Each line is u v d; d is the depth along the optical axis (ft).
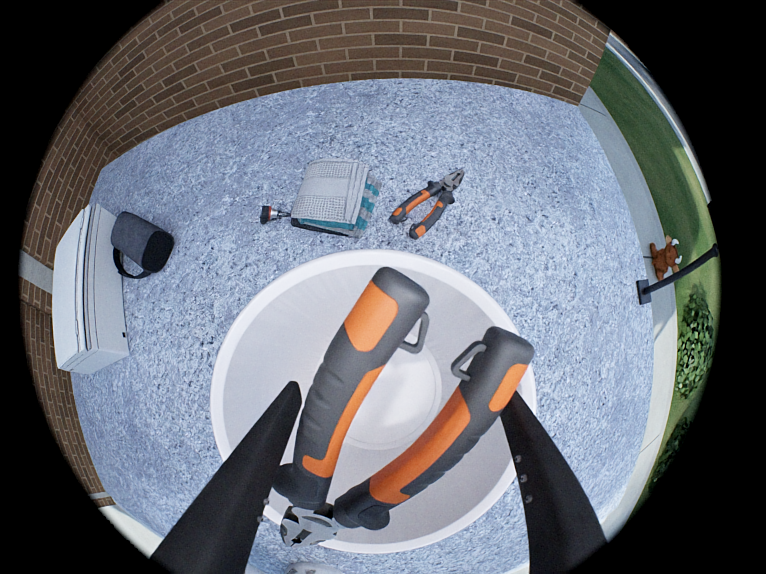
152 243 1.549
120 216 1.578
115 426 1.454
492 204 1.741
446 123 1.925
